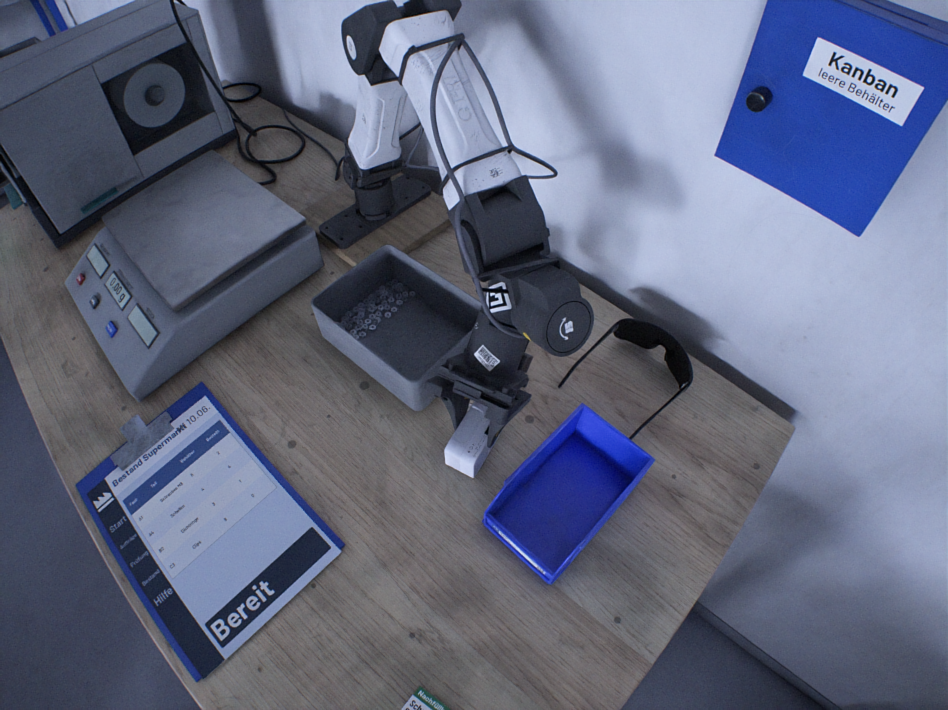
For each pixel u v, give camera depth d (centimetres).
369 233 84.1
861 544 72.8
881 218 44.8
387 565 56.2
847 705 105.5
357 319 75.3
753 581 103.0
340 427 66.0
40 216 78.7
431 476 62.4
